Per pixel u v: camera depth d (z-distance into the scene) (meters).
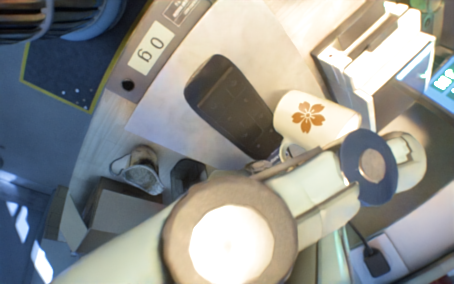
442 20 0.262
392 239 0.216
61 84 0.944
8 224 1.141
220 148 0.377
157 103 0.268
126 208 0.379
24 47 0.704
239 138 0.293
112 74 0.226
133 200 0.396
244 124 0.282
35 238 1.197
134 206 0.394
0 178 1.300
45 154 1.290
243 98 0.254
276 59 0.256
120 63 0.218
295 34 0.272
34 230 1.316
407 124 0.410
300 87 0.306
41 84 0.892
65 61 0.857
